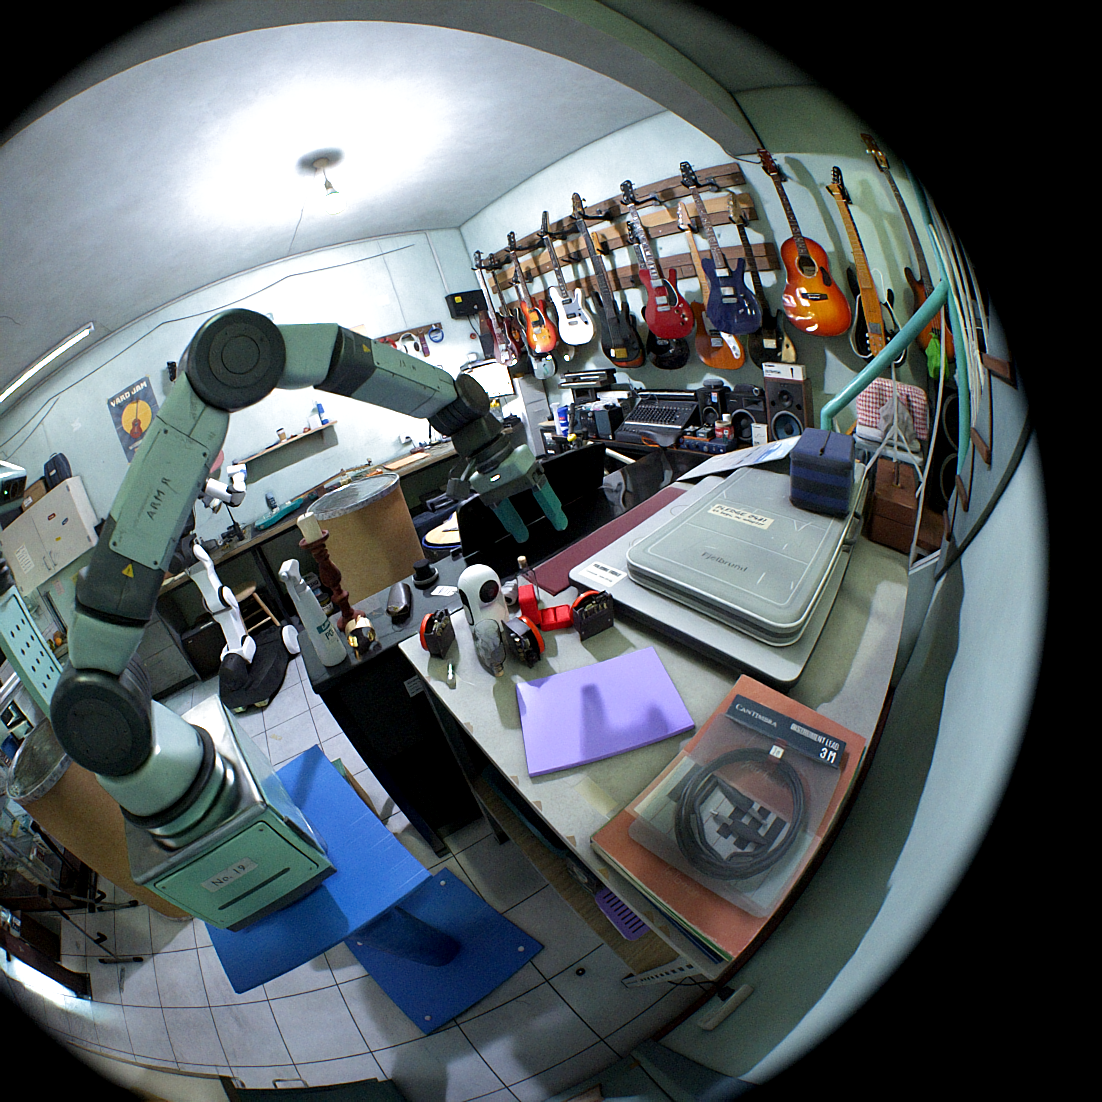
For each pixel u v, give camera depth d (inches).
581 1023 19.38
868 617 15.52
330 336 14.49
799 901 17.27
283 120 32.80
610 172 60.06
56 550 83.35
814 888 16.10
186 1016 19.59
